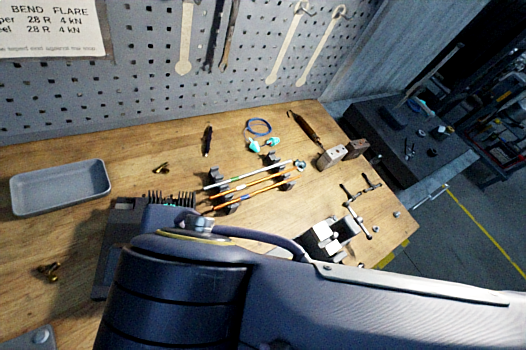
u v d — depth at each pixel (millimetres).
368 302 106
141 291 92
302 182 780
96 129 611
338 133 994
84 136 620
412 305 108
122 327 90
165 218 216
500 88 2653
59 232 487
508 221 2658
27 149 555
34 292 424
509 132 4222
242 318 102
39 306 417
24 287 423
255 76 747
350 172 884
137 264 96
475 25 1376
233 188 638
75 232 496
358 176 887
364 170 917
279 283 106
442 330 101
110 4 414
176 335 88
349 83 1232
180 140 713
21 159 539
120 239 471
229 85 723
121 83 543
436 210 2348
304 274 112
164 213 216
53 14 384
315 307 99
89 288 454
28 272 437
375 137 1062
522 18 1273
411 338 96
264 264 113
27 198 498
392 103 1251
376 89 1455
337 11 691
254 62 697
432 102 1884
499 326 107
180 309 90
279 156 811
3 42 379
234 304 102
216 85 696
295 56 763
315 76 913
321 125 985
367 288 112
